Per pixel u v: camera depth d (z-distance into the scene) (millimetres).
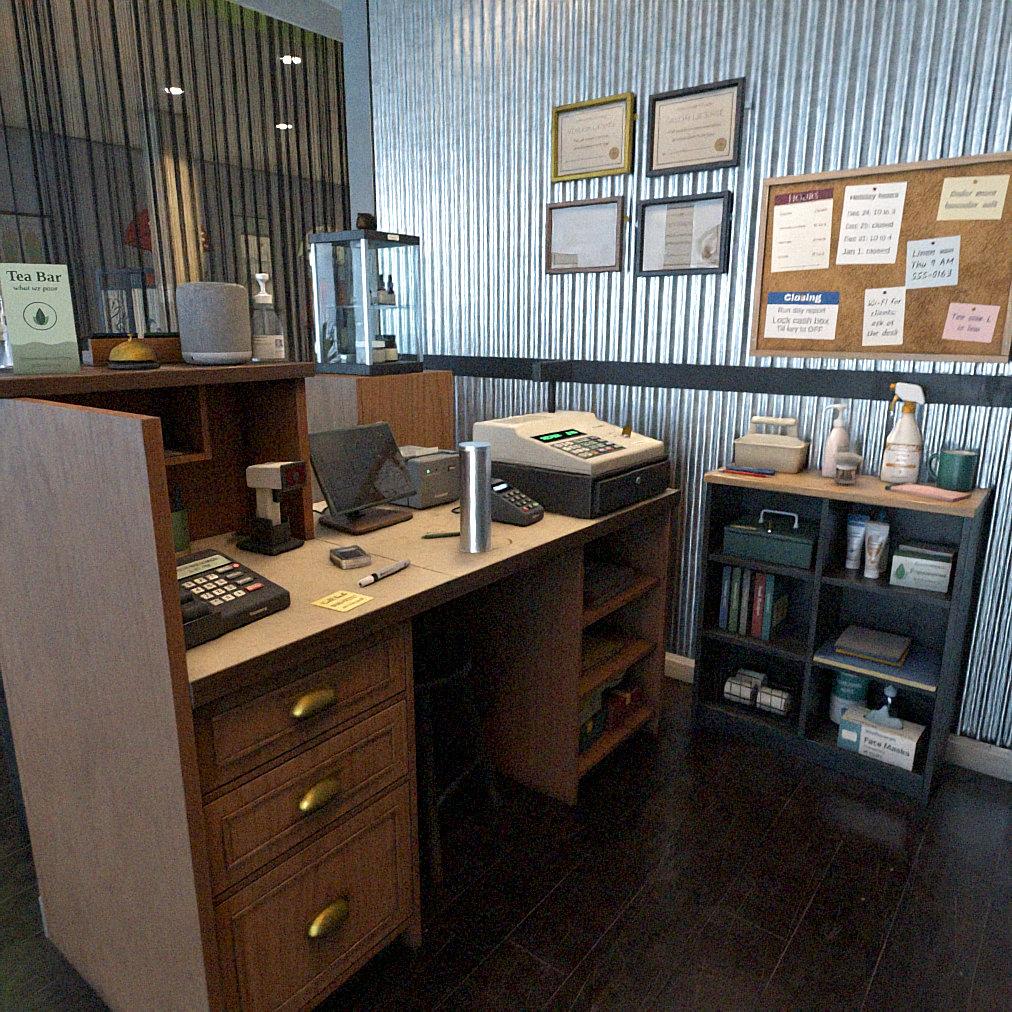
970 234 1893
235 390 1664
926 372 2025
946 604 1849
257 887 1166
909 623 2144
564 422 2075
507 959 1490
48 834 1409
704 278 2352
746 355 2323
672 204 2350
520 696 1998
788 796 2002
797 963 1482
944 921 1586
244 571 1275
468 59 2734
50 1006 1388
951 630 1850
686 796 2002
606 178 2493
